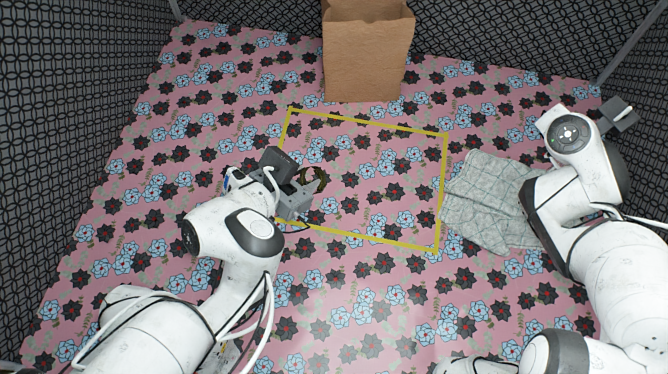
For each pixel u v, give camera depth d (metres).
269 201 0.838
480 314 1.183
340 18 1.361
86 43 1.183
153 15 1.491
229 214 0.756
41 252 1.154
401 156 1.399
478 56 1.549
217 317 0.722
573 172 0.744
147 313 0.569
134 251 1.253
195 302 1.191
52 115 1.106
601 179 0.710
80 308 1.180
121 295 0.818
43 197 1.127
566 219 0.766
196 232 0.724
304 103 1.488
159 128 1.440
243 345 1.143
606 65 1.467
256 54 1.584
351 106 1.484
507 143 1.424
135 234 1.276
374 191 1.344
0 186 0.982
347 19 1.361
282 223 1.295
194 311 0.602
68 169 1.205
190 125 1.446
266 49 1.594
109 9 1.252
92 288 1.205
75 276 1.219
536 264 1.245
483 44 1.497
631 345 0.472
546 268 1.240
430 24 1.467
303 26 1.586
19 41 0.960
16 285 1.083
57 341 1.141
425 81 1.534
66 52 1.114
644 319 0.457
